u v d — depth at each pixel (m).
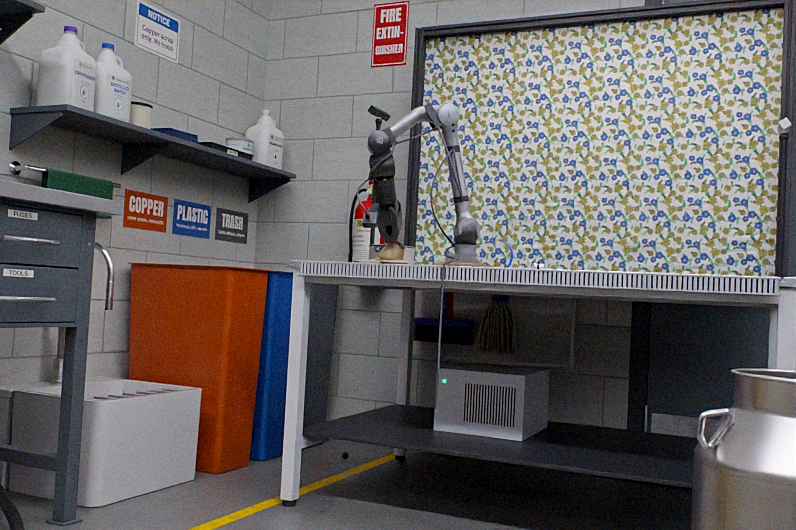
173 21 3.352
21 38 2.677
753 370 1.360
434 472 3.133
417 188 3.406
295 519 2.383
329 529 2.300
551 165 3.191
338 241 3.755
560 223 3.163
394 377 3.595
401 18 3.682
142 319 3.062
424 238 3.395
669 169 3.008
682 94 3.004
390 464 3.240
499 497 2.786
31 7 2.419
